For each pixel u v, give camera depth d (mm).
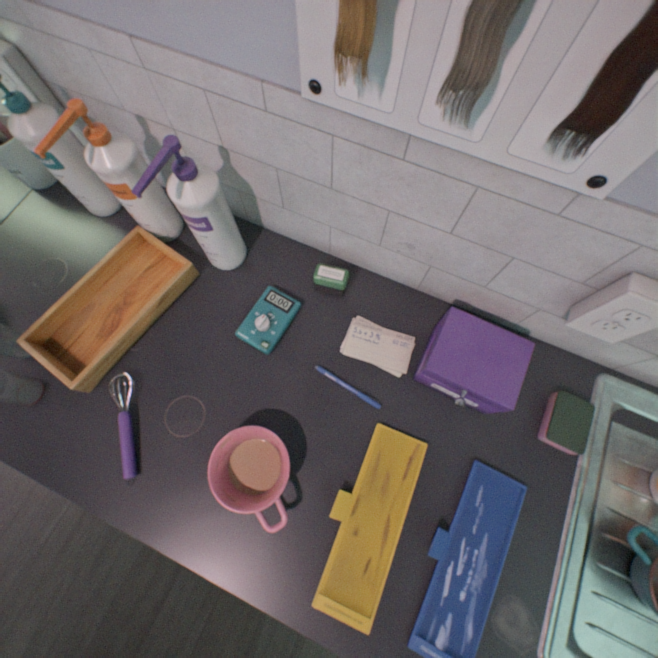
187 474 596
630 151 312
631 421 626
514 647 519
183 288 694
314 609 534
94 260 731
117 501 582
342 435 617
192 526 570
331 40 339
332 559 545
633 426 624
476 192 434
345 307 698
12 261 730
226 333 679
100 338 663
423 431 620
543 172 364
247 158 571
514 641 521
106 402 635
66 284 713
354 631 525
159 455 606
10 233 752
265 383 647
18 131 564
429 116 364
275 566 552
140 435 616
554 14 254
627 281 437
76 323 673
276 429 620
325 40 341
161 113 564
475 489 578
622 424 626
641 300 425
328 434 618
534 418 628
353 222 600
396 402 636
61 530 1376
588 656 518
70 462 601
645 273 432
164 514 576
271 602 536
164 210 675
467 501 573
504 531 558
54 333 666
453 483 592
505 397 543
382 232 590
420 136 389
